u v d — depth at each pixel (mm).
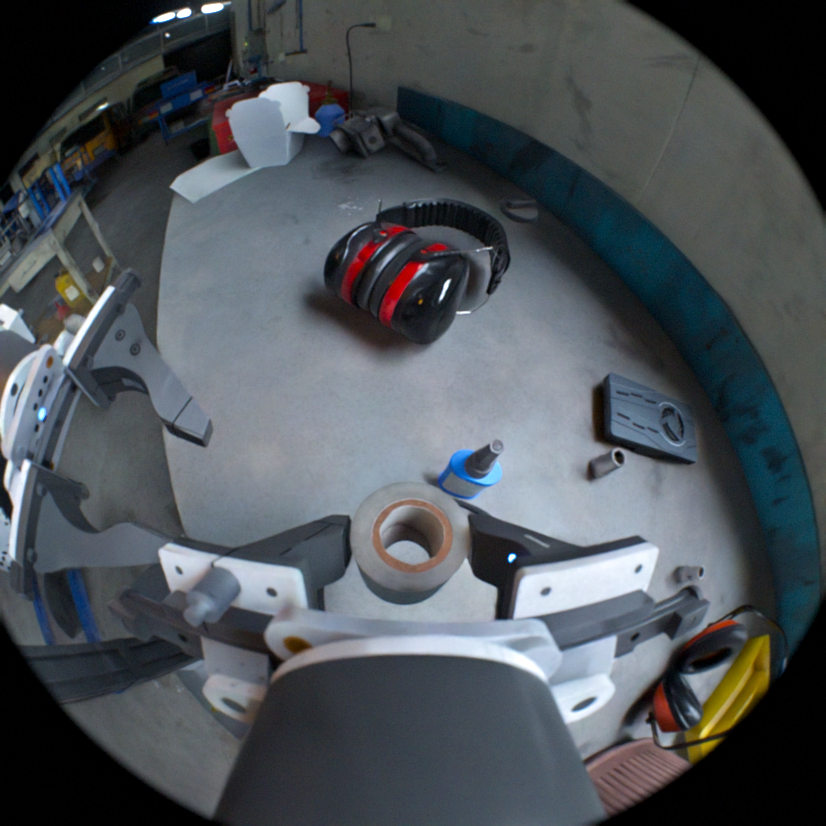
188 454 279
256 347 336
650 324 400
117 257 1675
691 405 343
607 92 257
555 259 436
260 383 317
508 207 352
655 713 139
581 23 165
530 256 432
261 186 503
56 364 80
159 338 337
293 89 446
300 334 345
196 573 64
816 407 159
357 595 240
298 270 390
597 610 61
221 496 265
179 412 108
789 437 203
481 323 366
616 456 275
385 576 113
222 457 281
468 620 234
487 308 377
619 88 232
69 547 62
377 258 287
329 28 697
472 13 291
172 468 271
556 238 465
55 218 646
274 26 1130
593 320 387
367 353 339
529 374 340
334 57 845
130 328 104
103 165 3703
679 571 238
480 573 116
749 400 272
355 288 296
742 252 223
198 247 416
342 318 357
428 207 365
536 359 350
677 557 253
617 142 315
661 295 374
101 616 720
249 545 96
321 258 401
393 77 670
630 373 354
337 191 486
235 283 378
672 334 383
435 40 434
